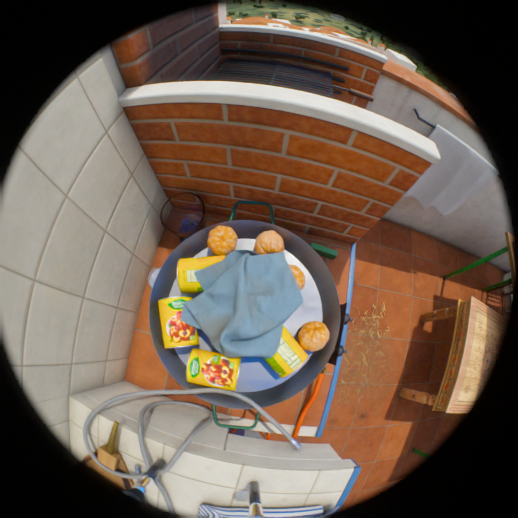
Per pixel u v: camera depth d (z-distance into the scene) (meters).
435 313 1.108
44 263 0.265
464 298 1.305
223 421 0.517
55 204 0.266
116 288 0.516
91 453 0.258
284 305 0.439
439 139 0.631
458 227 1.207
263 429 0.568
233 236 0.502
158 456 0.301
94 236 0.396
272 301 0.440
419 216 1.296
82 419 0.308
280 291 0.460
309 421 0.569
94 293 0.425
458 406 0.629
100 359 0.459
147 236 0.635
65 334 0.330
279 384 0.477
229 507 0.265
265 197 0.604
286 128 0.367
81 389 0.369
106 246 0.446
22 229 0.204
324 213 0.608
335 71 0.588
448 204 0.941
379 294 1.315
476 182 0.694
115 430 0.291
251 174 0.522
